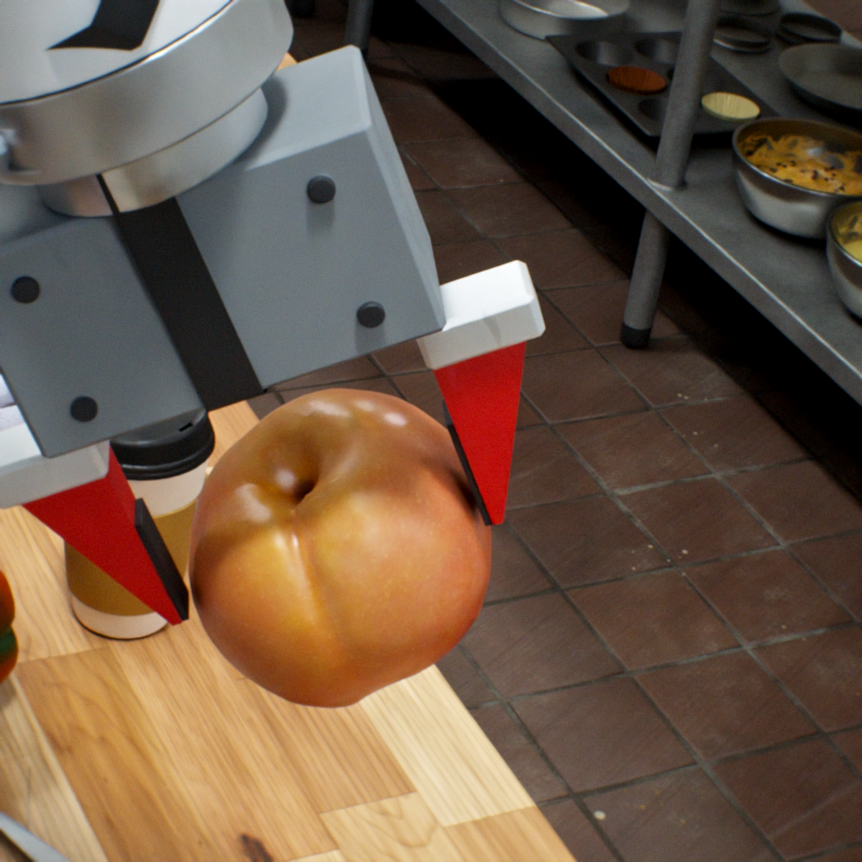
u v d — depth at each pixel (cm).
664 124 286.6
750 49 335.1
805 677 246.0
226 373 49.5
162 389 49.7
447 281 312.7
